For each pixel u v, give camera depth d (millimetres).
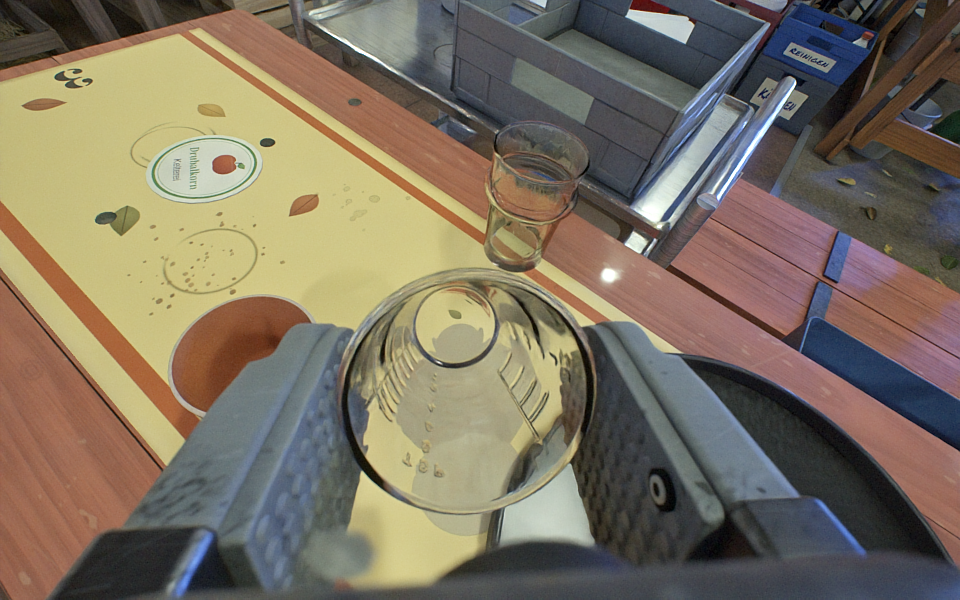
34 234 341
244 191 399
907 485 322
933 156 1825
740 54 483
